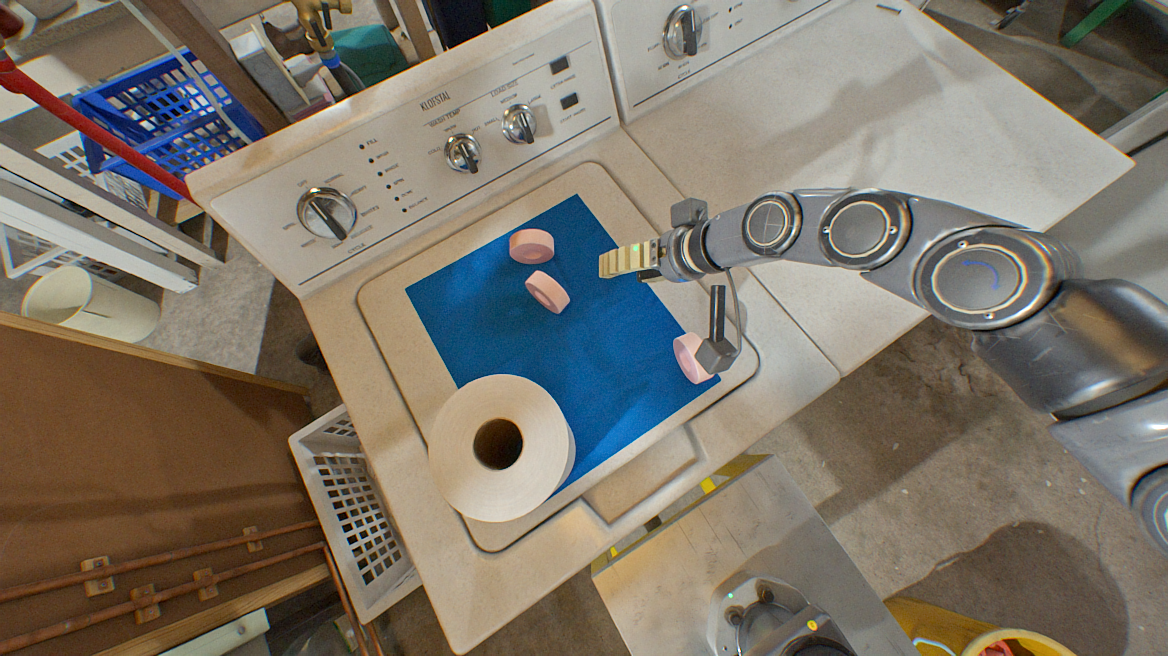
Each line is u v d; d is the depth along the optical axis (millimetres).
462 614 512
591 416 582
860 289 639
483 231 692
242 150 551
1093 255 1233
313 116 566
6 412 666
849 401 1465
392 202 640
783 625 503
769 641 491
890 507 1347
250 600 868
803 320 626
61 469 691
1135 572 1261
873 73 783
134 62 1107
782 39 816
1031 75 1925
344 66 753
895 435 1421
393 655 1267
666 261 353
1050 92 1887
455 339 628
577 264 663
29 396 709
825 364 598
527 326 631
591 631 1267
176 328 1667
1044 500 1336
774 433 1439
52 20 957
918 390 1468
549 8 620
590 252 669
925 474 1376
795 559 659
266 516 1033
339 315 655
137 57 1102
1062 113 735
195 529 846
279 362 1601
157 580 729
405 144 606
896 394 1466
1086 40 1983
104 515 711
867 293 636
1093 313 156
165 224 1534
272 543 1003
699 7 699
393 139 595
